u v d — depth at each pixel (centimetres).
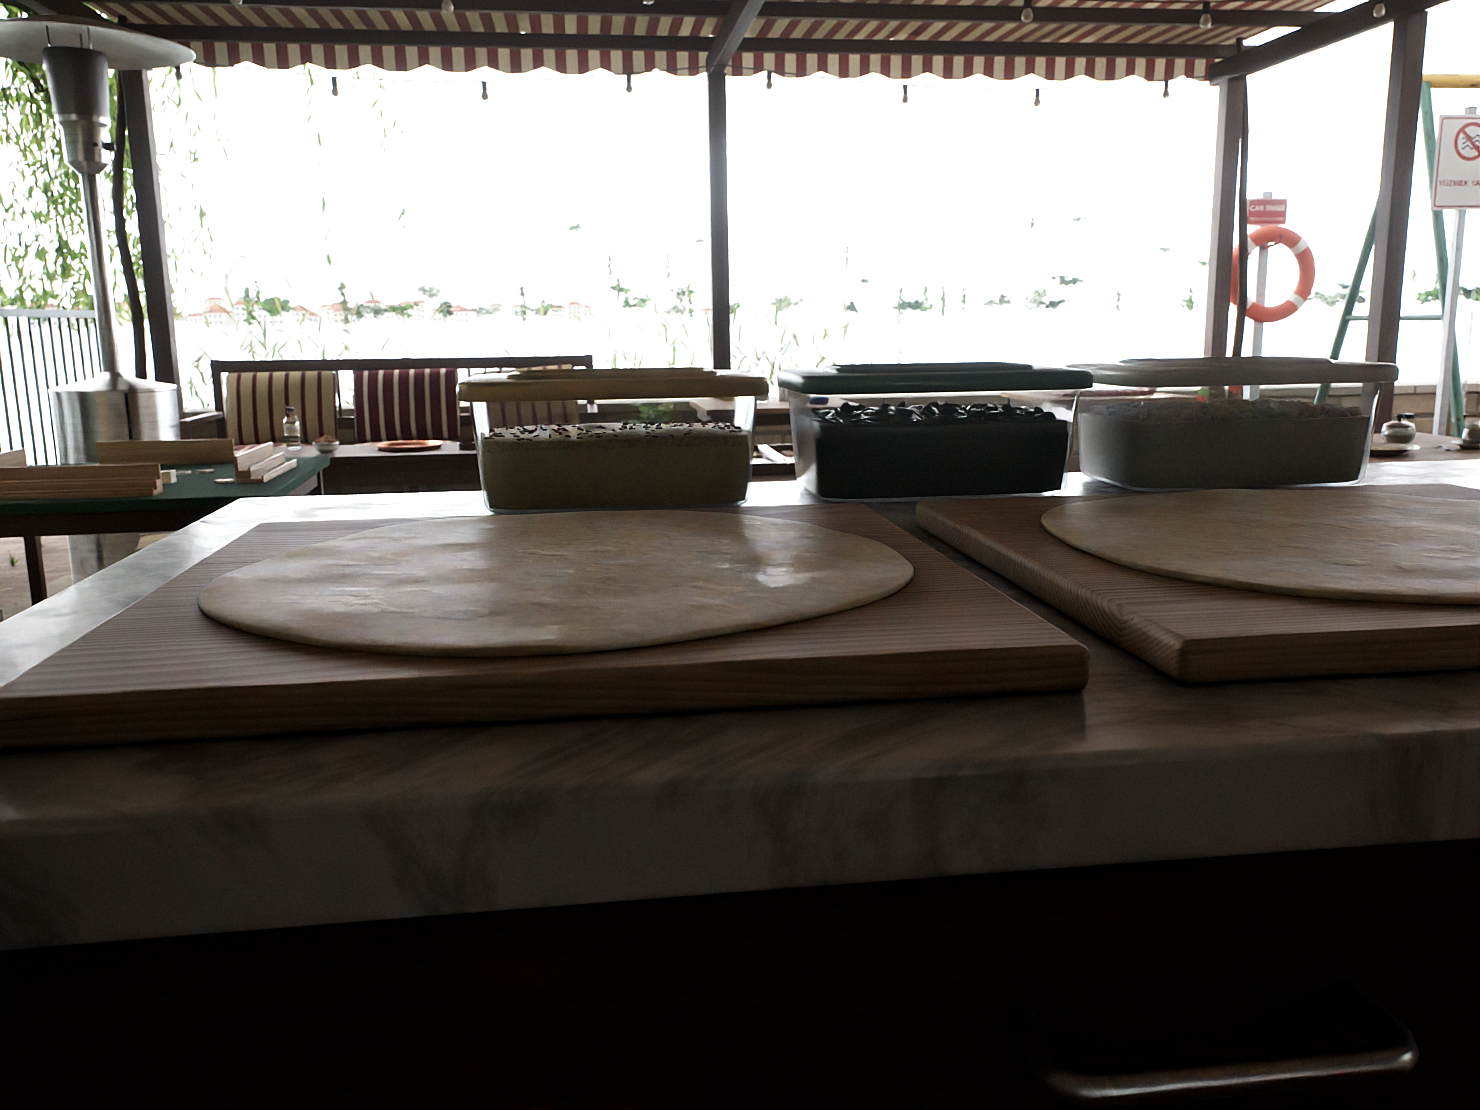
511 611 44.4
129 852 31.3
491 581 50.0
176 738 36.5
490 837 32.6
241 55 644.1
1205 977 39.9
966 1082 39.4
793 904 37.4
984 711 38.5
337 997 36.0
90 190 461.2
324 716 36.9
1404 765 36.0
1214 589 47.9
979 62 697.5
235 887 31.9
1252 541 56.1
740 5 531.9
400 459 560.7
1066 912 38.8
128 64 489.4
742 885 33.9
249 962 35.4
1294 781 35.6
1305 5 620.8
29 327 603.3
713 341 679.7
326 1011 36.0
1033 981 39.1
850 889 37.6
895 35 677.7
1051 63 702.5
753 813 33.5
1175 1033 40.1
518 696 37.6
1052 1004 39.3
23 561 560.9
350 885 32.3
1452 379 626.0
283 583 49.8
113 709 36.0
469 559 54.4
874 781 33.8
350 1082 36.5
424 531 61.8
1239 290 720.9
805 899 37.4
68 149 454.7
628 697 38.1
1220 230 708.1
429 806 32.2
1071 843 35.0
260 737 37.0
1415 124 553.6
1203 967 39.8
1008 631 41.9
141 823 31.3
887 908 37.9
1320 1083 36.4
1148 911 39.2
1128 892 38.9
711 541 58.0
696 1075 38.0
